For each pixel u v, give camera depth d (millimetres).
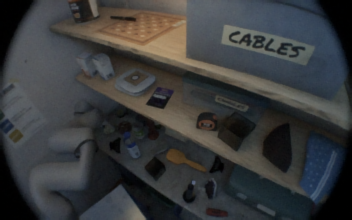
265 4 209
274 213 569
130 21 540
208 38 292
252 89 287
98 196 1407
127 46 403
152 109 629
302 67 238
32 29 544
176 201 744
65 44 700
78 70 816
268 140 475
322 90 242
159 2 591
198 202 737
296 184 408
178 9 571
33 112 679
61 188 373
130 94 682
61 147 432
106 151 941
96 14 569
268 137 482
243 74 300
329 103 241
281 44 234
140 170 857
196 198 750
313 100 247
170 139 987
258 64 277
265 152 462
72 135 444
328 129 530
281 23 214
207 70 316
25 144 685
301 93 260
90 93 942
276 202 569
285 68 255
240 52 279
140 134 945
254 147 499
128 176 1231
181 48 381
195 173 837
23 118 642
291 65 246
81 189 390
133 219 738
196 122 577
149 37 432
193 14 275
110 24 531
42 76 662
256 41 252
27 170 726
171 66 790
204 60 330
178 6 563
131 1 656
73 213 397
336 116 222
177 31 457
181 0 541
